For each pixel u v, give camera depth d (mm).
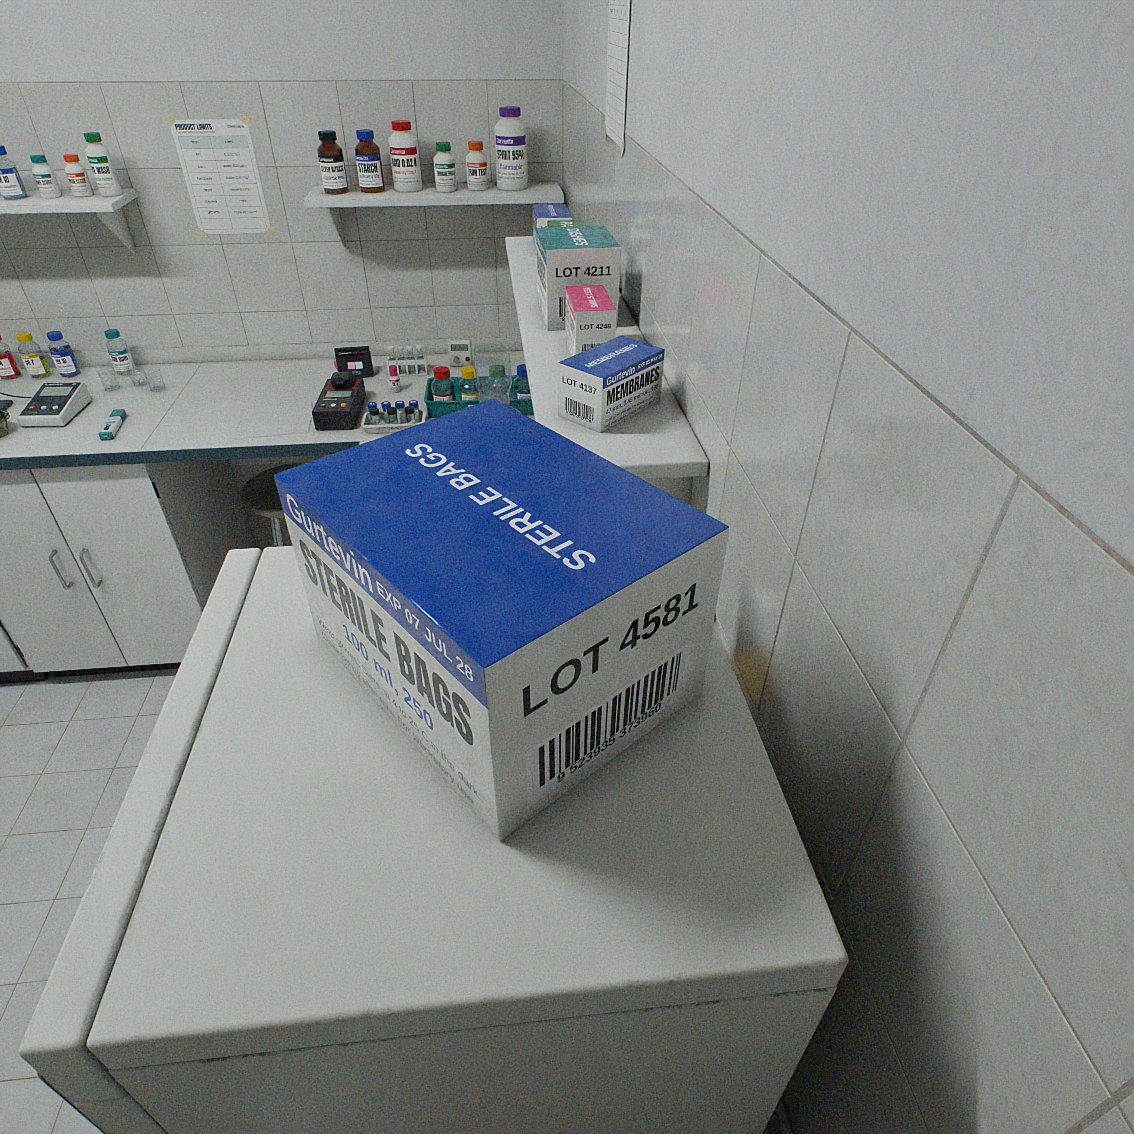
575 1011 427
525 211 2296
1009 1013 408
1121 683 320
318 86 2047
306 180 2182
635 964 423
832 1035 648
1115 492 319
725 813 502
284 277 2338
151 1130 467
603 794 513
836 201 550
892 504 496
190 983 414
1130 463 310
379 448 571
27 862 1995
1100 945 341
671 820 497
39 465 1973
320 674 603
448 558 460
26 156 2073
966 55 396
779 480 689
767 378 703
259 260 2300
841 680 588
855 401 537
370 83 2055
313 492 520
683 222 956
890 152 474
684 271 966
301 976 417
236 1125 477
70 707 2428
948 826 455
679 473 907
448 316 2467
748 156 720
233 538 2673
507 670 400
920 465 460
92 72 1977
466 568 452
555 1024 435
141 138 2076
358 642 547
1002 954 411
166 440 2029
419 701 492
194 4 1914
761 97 679
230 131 2087
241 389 2292
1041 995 382
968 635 423
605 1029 447
